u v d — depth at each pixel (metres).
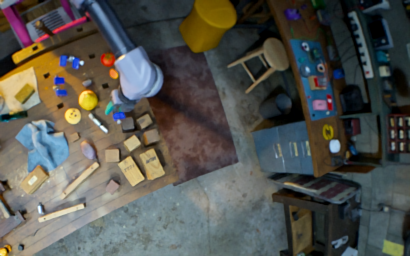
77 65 0.546
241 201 1.958
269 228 2.192
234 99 1.529
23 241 0.764
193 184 1.762
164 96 1.390
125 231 1.763
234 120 1.612
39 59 0.501
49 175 0.700
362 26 0.480
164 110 1.439
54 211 0.760
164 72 1.303
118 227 1.732
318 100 0.929
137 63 0.334
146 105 0.694
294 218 1.896
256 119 1.653
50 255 1.649
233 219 2.013
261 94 1.558
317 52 0.774
